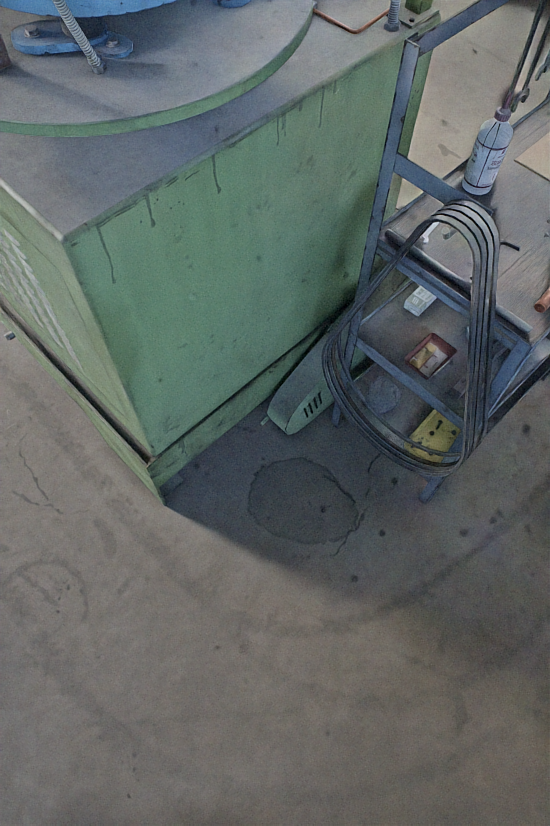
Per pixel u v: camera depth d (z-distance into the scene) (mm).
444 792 1460
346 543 1765
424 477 1721
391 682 1581
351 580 1711
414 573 1723
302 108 1067
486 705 1555
